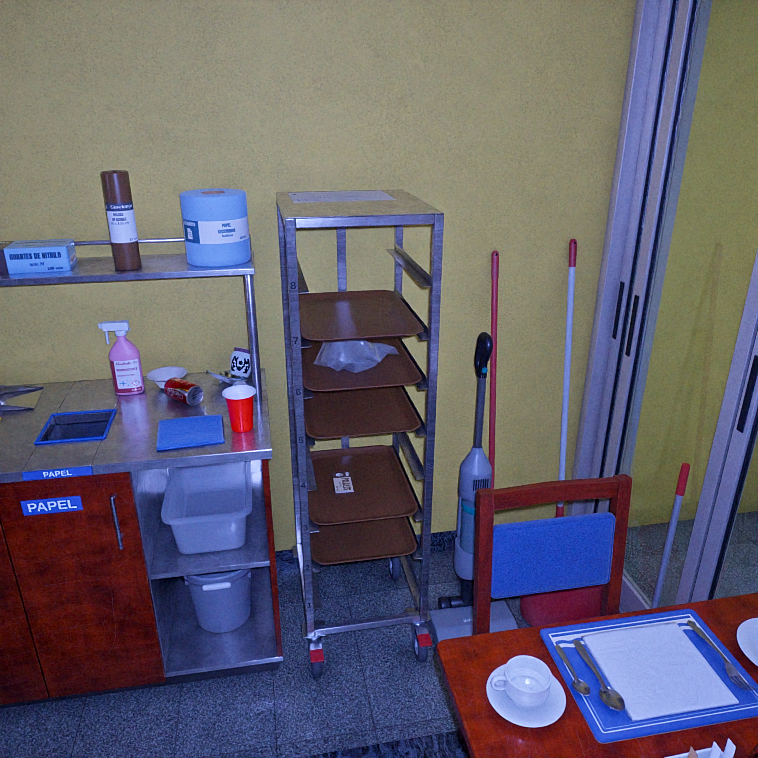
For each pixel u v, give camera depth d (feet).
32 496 5.639
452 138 6.998
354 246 7.256
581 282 7.952
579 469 8.886
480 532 5.379
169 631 7.136
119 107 6.293
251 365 6.612
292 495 8.358
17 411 6.533
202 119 6.471
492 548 5.444
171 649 7.045
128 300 7.022
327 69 6.507
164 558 6.518
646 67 6.947
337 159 6.861
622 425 7.811
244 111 6.515
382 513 6.789
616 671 4.149
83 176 6.469
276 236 7.053
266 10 6.207
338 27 6.379
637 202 7.385
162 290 7.048
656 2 6.706
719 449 6.110
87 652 6.387
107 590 6.152
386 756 6.279
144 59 6.175
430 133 6.935
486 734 3.763
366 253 7.312
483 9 6.559
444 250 7.469
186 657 6.944
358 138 6.819
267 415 6.465
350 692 6.963
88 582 6.079
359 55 6.512
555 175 7.370
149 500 6.551
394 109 6.773
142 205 6.677
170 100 6.352
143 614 6.335
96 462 5.620
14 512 5.665
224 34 6.220
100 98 6.232
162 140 6.477
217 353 7.439
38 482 5.599
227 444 5.921
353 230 7.184
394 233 7.283
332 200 6.143
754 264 5.511
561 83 6.986
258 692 6.958
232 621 7.234
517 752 3.657
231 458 5.801
